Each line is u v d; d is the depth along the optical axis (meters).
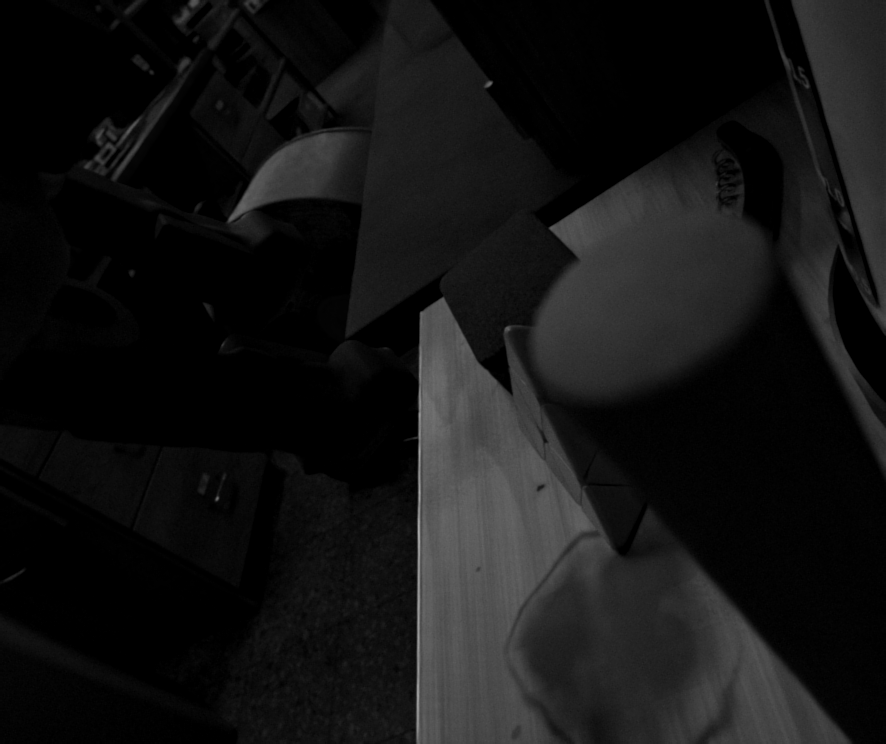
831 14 0.137
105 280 2.634
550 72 0.420
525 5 0.396
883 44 0.131
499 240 0.393
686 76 0.424
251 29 5.334
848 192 0.174
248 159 3.041
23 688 1.382
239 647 1.869
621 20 0.403
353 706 1.504
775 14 0.157
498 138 0.562
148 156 2.913
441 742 0.263
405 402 0.157
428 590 0.313
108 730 1.480
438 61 0.790
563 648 0.255
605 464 0.264
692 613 0.233
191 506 1.881
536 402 0.264
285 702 1.638
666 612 0.239
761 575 0.052
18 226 0.090
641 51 0.414
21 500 1.550
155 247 0.162
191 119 2.852
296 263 0.186
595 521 0.268
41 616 1.901
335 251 1.574
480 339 0.346
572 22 0.402
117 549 1.731
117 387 0.108
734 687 0.212
